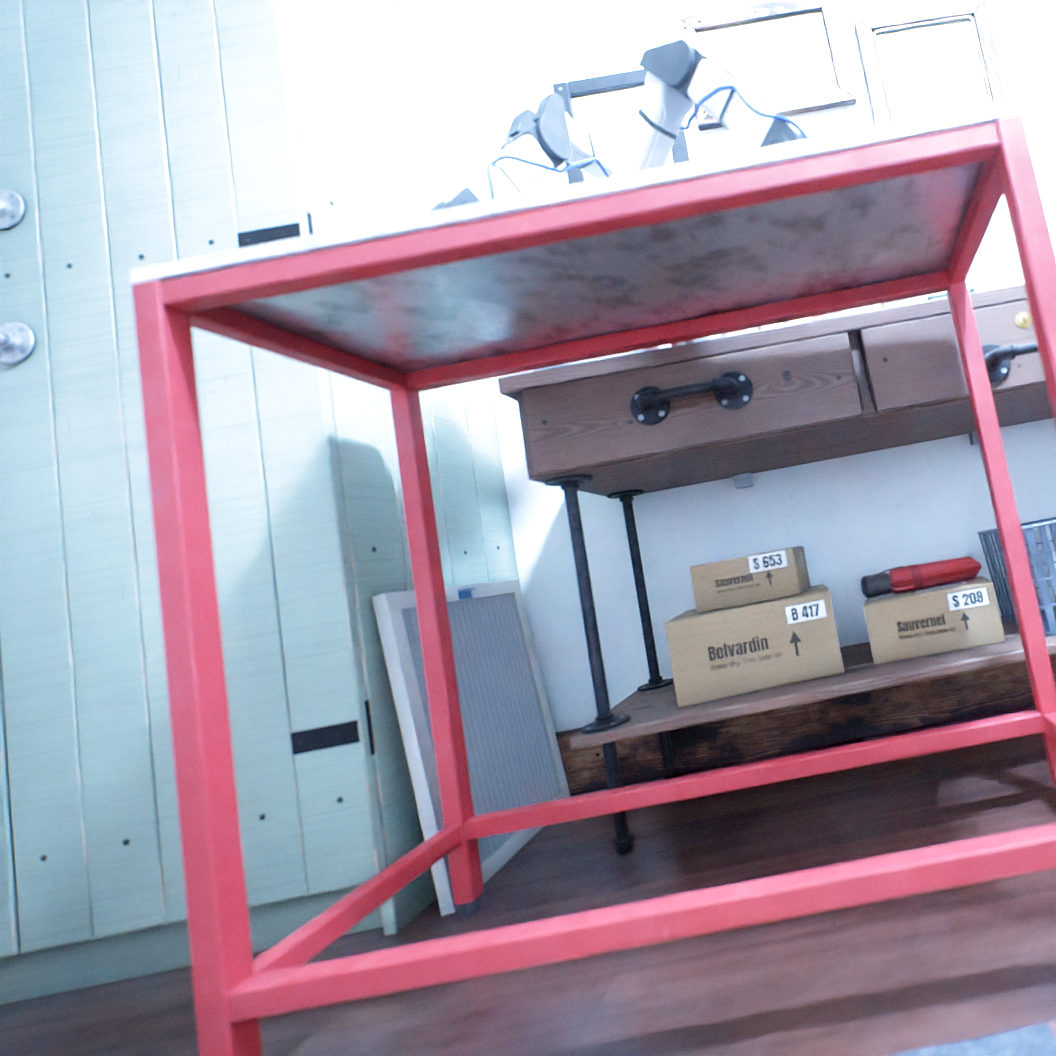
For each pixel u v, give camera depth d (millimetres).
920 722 1344
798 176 610
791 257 817
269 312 713
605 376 997
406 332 824
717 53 1490
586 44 1499
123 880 854
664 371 998
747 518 1396
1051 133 1488
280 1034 693
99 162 949
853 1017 558
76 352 921
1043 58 1506
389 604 942
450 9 1504
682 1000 623
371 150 1143
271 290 624
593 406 992
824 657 1070
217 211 944
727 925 550
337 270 612
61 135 952
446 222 612
